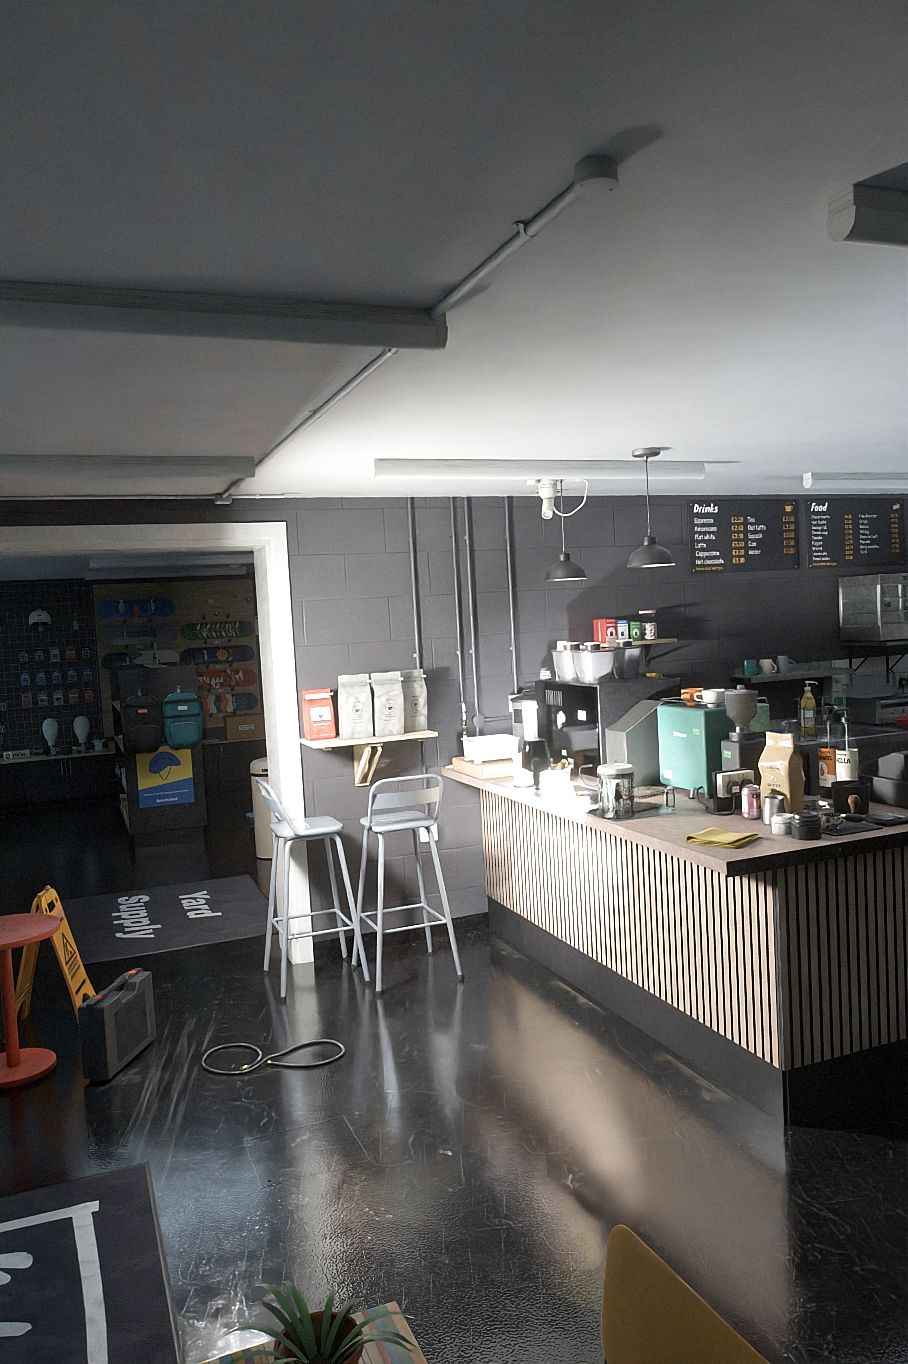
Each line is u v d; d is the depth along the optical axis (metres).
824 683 6.153
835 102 1.294
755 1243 2.620
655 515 5.684
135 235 1.599
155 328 1.871
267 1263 2.648
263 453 3.639
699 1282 2.481
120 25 1.048
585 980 4.395
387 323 2.029
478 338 2.299
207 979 4.836
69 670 10.349
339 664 5.032
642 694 4.553
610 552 5.585
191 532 4.720
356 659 5.063
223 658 11.004
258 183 1.437
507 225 1.642
